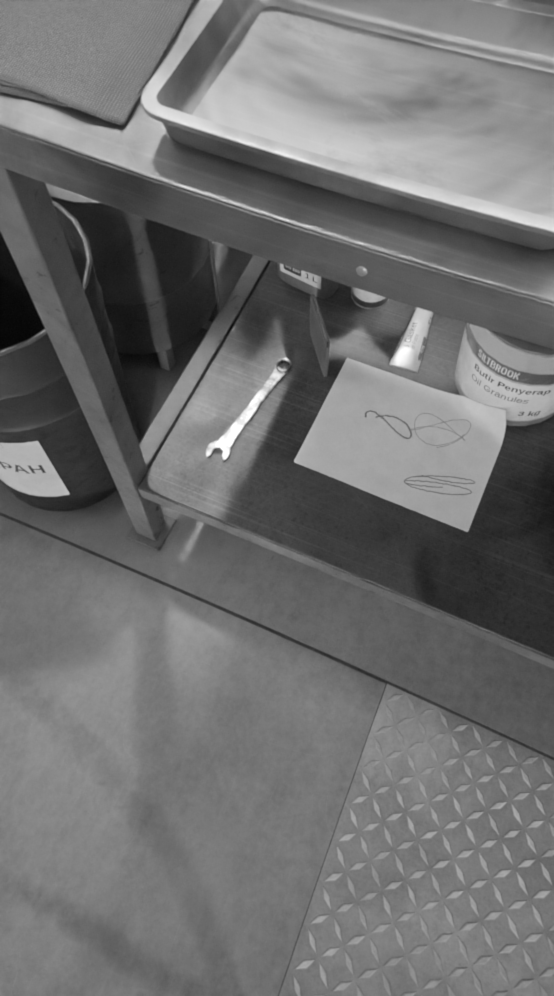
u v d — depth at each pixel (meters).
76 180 0.561
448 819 1.124
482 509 1.125
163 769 1.162
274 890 1.087
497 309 0.488
